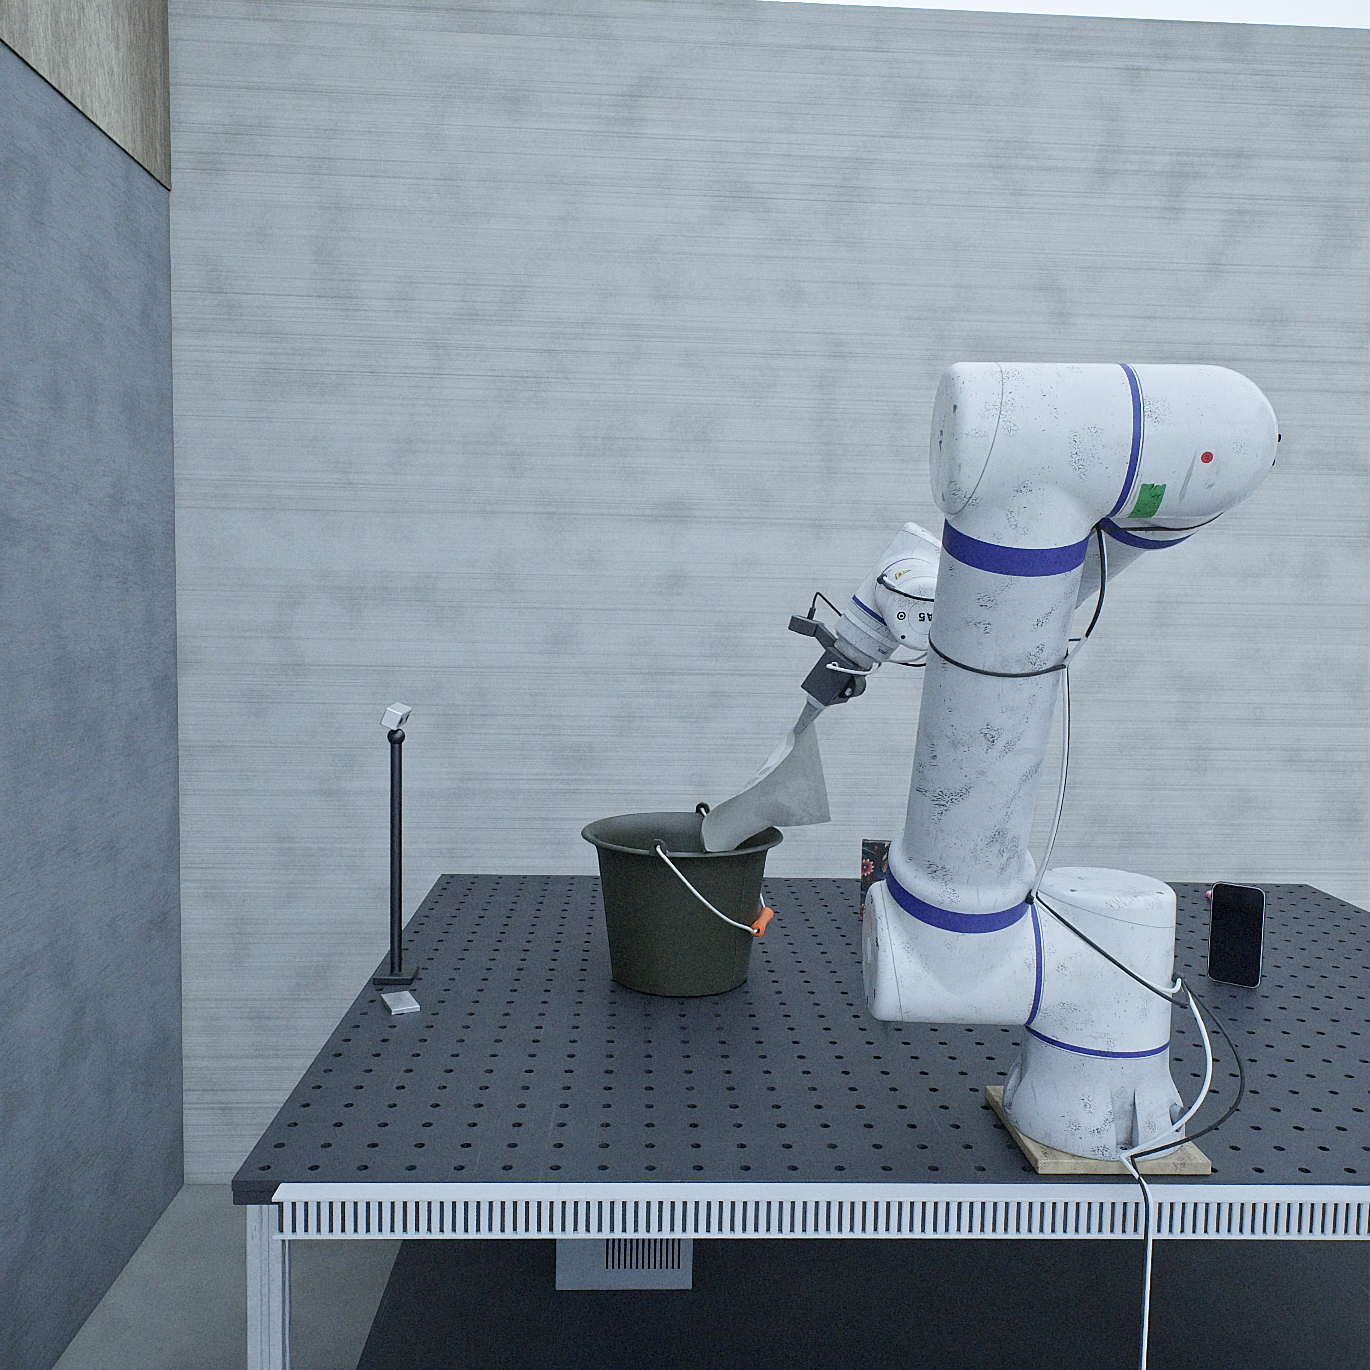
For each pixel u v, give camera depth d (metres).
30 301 1.944
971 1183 1.247
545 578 2.652
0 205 1.847
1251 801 2.793
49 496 2.018
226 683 2.630
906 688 2.722
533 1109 1.394
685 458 2.648
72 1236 2.153
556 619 2.661
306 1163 1.256
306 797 2.661
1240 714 2.774
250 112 2.533
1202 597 2.745
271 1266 1.238
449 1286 1.960
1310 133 2.671
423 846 2.686
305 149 2.546
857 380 2.657
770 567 2.680
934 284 2.649
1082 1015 1.280
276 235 2.557
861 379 2.657
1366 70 2.666
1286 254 2.690
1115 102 2.639
